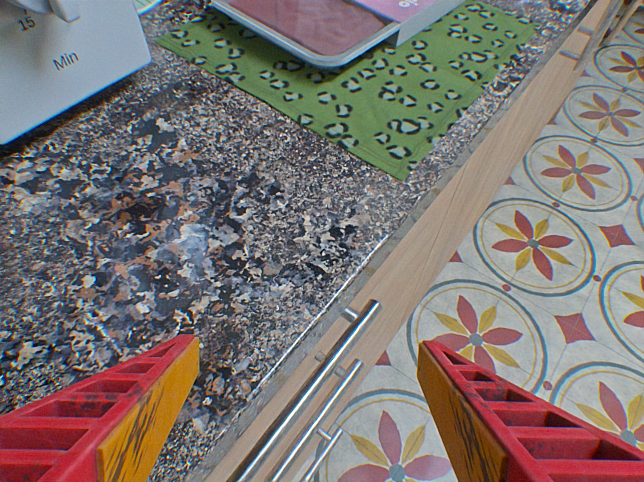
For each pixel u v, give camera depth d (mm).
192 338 117
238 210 256
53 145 280
